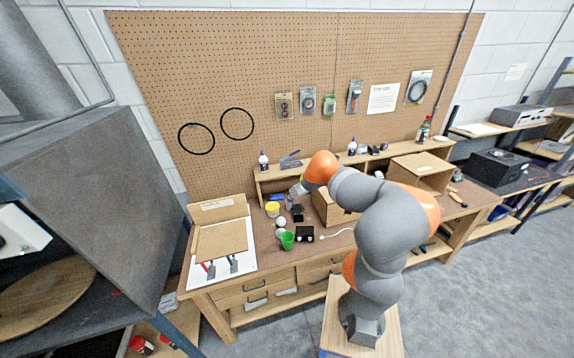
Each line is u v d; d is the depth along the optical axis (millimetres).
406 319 1577
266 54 1103
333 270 1313
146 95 1042
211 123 1211
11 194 478
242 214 1363
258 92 1196
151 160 1164
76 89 966
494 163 1635
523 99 1932
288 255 1123
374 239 426
